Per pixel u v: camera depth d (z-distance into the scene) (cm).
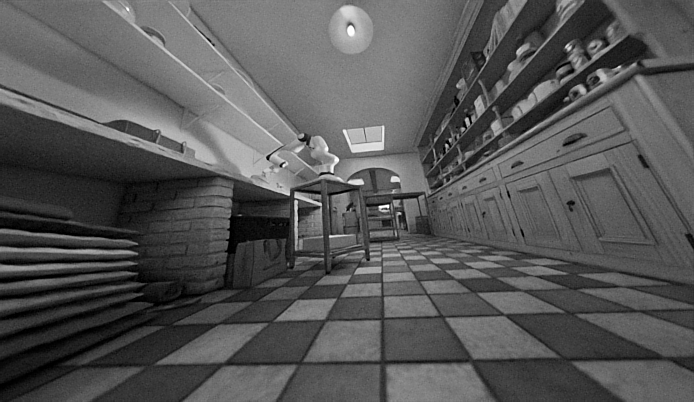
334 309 55.0
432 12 162.5
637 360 29.6
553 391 25.1
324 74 220.2
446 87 224.2
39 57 74.8
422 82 243.1
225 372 32.6
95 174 79.6
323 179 113.1
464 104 194.3
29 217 41.8
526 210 114.1
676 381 25.4
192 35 113.7
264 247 95.6
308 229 237.4
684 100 56.7
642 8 70.4
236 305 63.1
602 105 70.3
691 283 55.4
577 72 89.0
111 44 86.7
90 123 49.8
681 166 54.2
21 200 46.4
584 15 86.0
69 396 29.7
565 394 24.6
